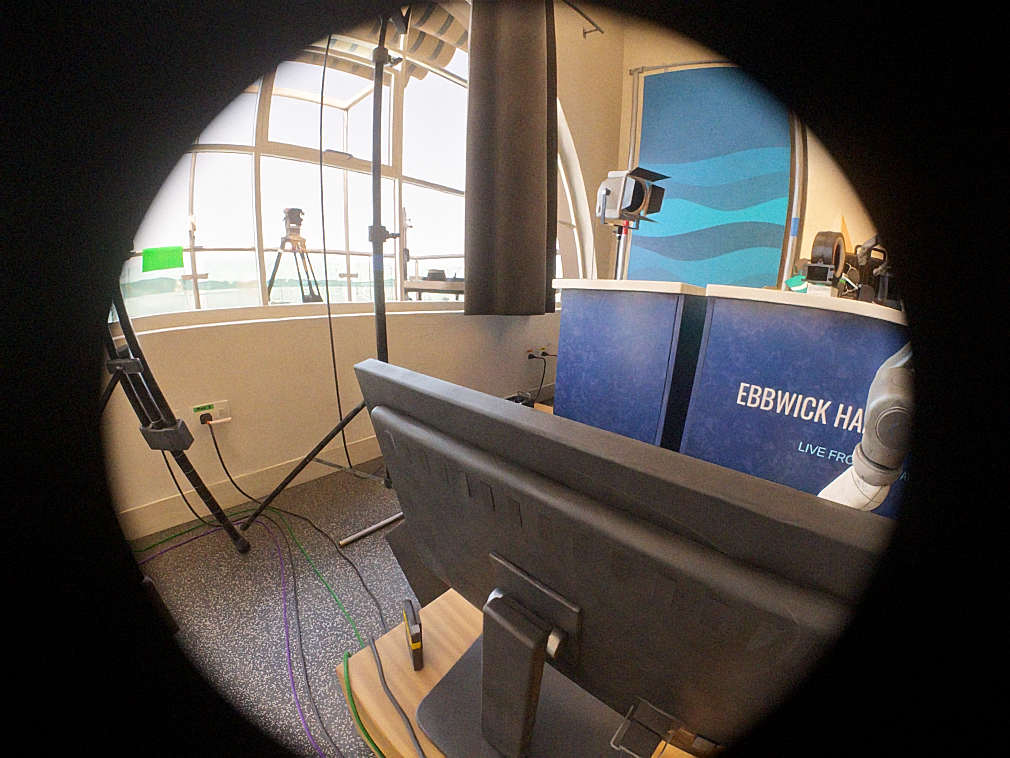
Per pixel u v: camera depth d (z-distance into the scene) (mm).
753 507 170
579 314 1250
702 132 1842
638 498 218
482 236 1568
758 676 181
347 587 845
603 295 1176
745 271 1881
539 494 253
